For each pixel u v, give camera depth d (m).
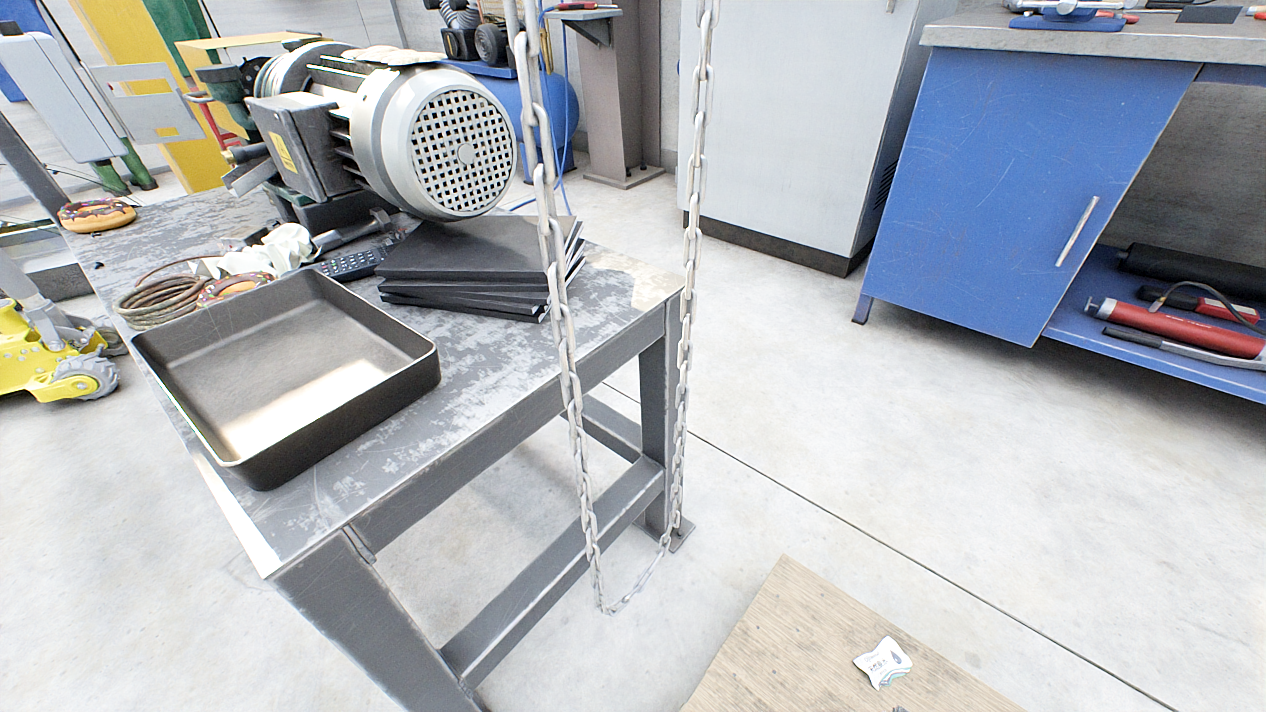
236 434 0.476
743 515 1.092
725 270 1.960
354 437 0.467
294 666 0.876
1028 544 1.021
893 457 1.208
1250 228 1.531
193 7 2.958
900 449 1.227
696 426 1.305
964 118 1.175
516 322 0.619
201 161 1.122
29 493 1.188
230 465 0.386
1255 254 1.551
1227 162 1.494
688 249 0.365
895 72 1.416
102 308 1.856
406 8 3.715
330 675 0.863
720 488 1.150
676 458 0.513
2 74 2.514
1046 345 1.535
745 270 1.956
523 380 0.532
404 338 0.548
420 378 0.498
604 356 0.600
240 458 0.450
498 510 1.118
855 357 1.513
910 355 1.514
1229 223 1.554
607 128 2.583
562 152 2.865
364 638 0.469
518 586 0.728
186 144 1.092
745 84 1.716
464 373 0.544
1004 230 1.236
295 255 0.717
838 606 0.800
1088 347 1.261
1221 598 0.925
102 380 1.423
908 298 1.480
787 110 1.667
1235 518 1.054
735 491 1.142
